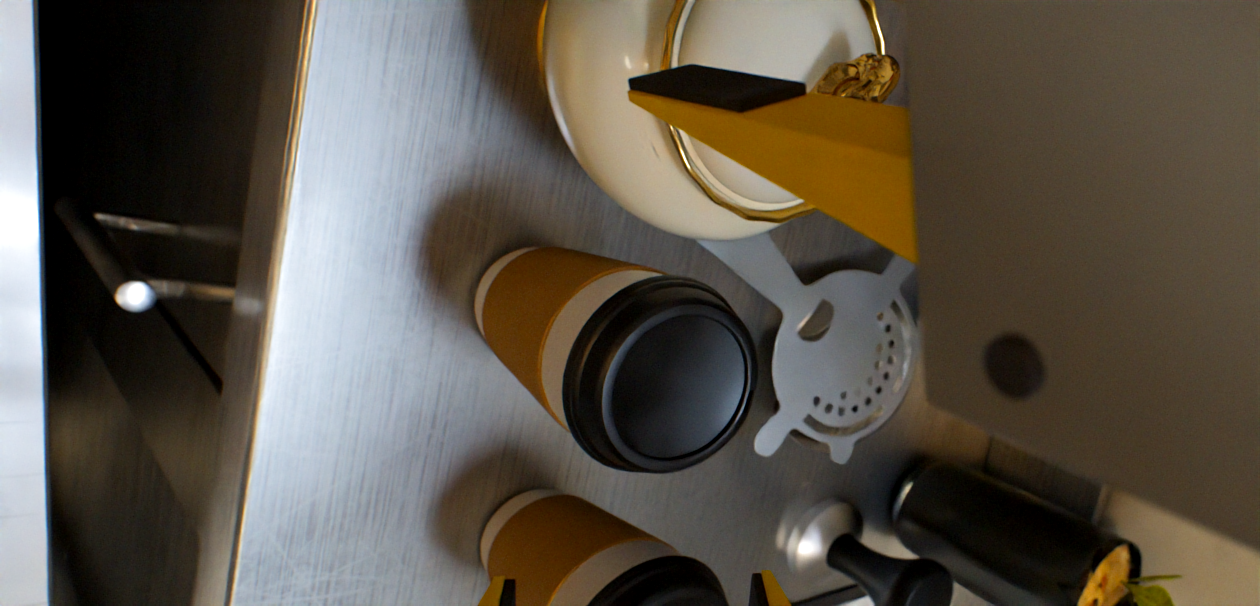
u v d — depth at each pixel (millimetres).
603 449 280
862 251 478
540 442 379
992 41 71
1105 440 79
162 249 482
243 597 316
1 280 325
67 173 701
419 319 329
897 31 448
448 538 363
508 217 340
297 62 281
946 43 74
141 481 509
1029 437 86
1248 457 69
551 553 333
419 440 342
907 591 460
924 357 92
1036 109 70
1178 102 62
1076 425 81
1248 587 521
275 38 297
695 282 292
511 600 167
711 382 297
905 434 554
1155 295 69
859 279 462
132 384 519
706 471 449
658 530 439
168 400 461
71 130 695
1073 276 74
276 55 296
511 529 355
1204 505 74
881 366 482
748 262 419
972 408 90
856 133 125
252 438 303
